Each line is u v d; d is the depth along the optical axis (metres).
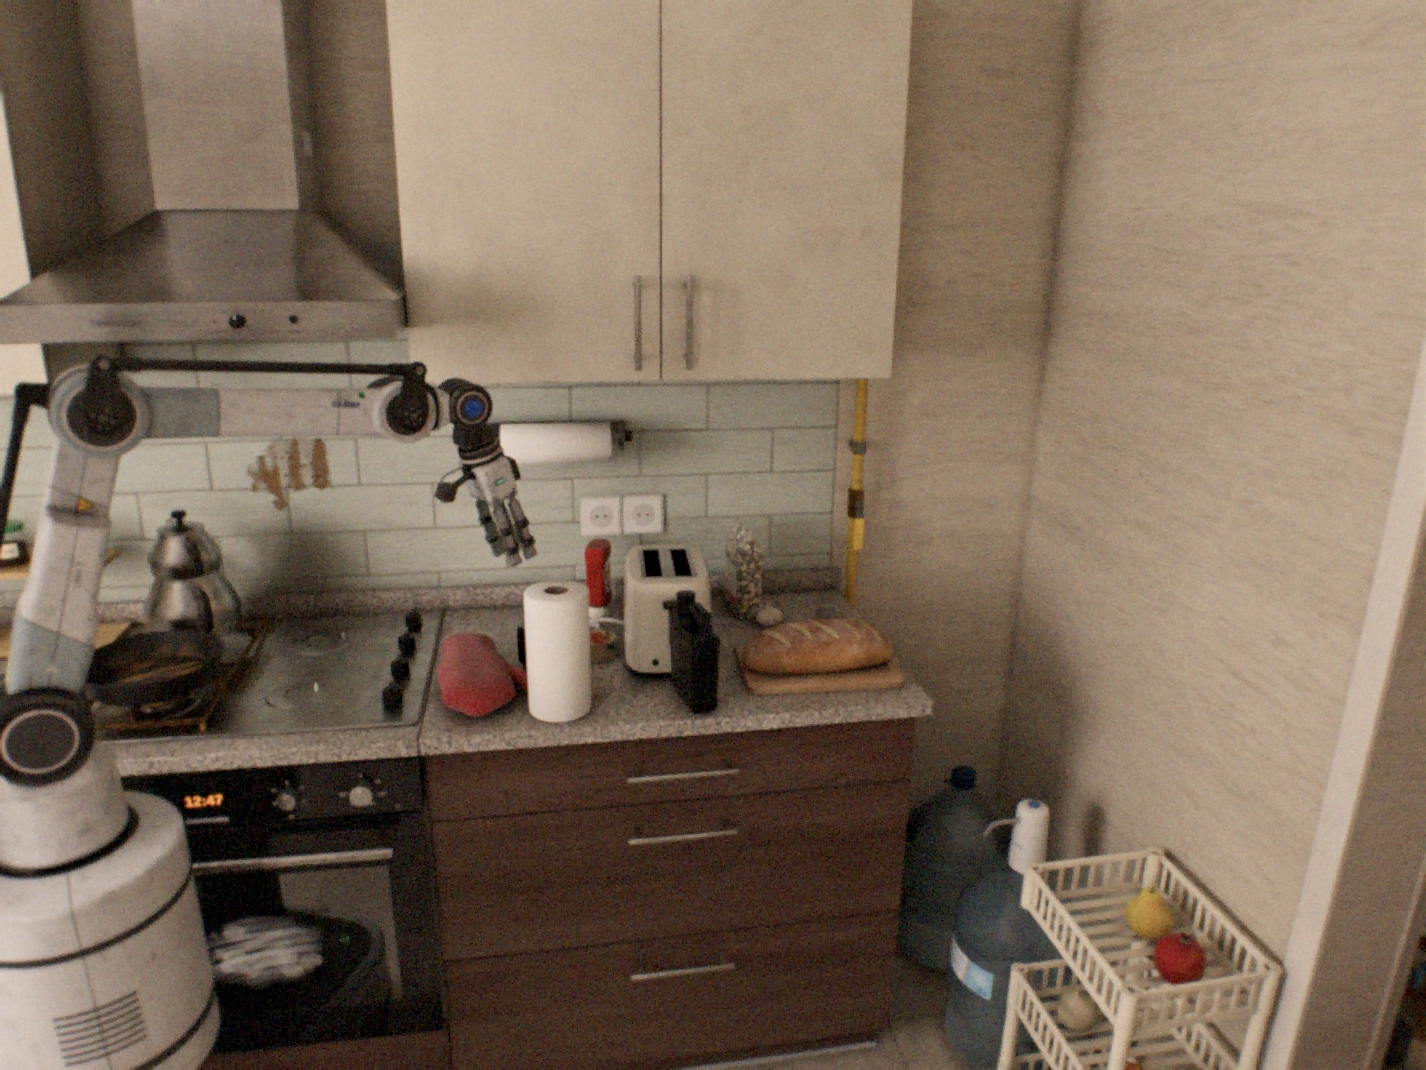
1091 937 2.212
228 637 2.028
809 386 2.241
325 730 1.674
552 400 2.143
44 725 1.207
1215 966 1.705
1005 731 2.602
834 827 1.904
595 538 2.252
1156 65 1.850
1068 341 2.215
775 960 1.973
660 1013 1.959
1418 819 1.482
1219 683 1.758
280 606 2.141
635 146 1.712
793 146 1.761
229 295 1.537
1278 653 1.610
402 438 1.422
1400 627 1.363
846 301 1.862
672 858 1.857
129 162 1.857
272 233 1.665
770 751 1.828
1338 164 1.438
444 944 1.820
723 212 1.772
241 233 1.656
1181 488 1.844
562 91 1.664
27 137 1.588
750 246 1.799
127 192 1.872
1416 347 1.324
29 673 1.203
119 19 1.785
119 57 1.803
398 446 2.110
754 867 1.897
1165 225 1.852
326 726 1.678
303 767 1.638
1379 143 1.363
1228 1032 1.756
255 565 2.127
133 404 1.199
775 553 2.345
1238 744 1.713
